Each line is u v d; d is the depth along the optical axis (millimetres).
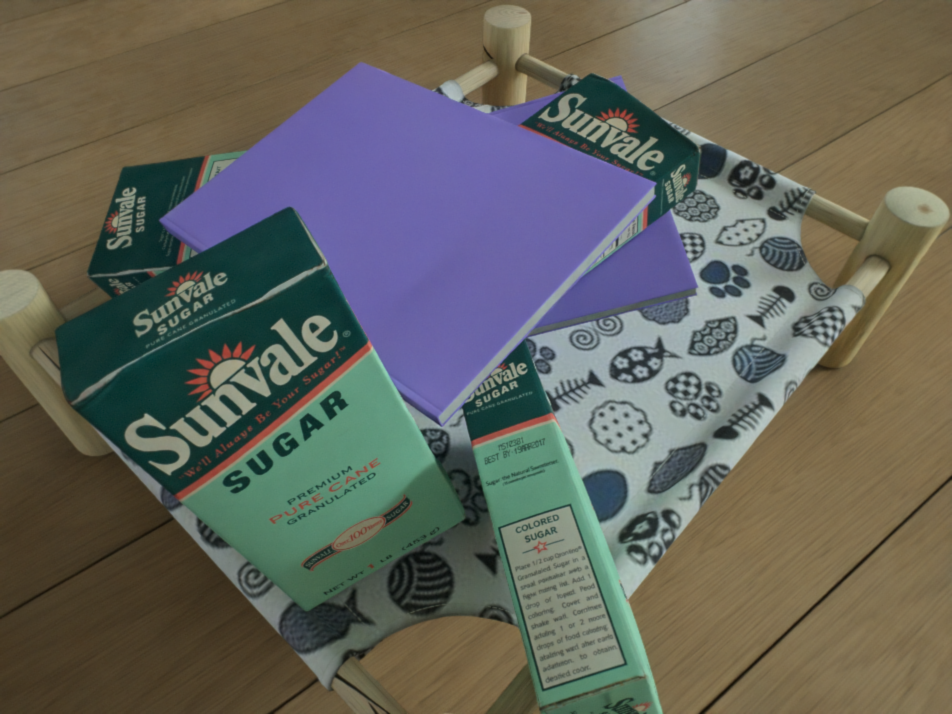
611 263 426
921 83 865
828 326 468
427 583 369
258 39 907
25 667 451
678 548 504
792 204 545
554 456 302
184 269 244
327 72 864
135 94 831
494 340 336
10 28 916
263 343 239
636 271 420
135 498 522
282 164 436
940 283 664
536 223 373
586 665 248
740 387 454
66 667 451
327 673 331
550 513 286
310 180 423
